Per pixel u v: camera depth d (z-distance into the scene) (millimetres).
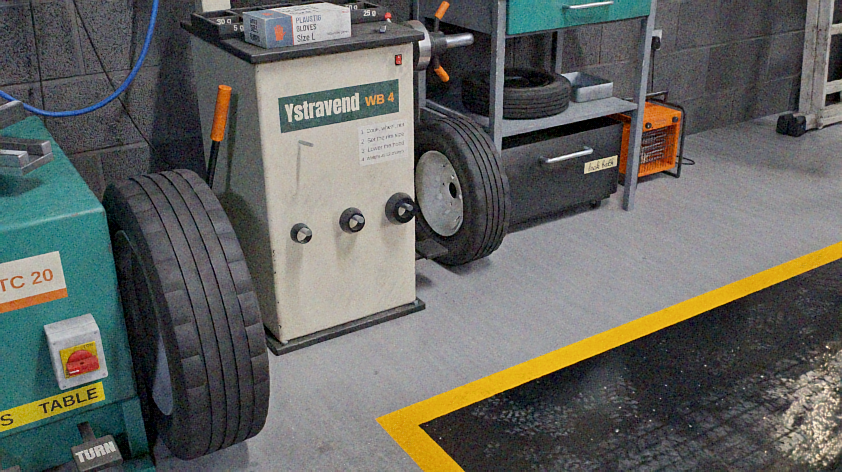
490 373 2176
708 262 2753
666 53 3722
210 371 1580
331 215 2214
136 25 2472
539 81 2983
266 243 2179
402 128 2236
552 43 3294
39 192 1689
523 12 2542
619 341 2313
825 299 2518
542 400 2066
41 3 2315
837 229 2984
